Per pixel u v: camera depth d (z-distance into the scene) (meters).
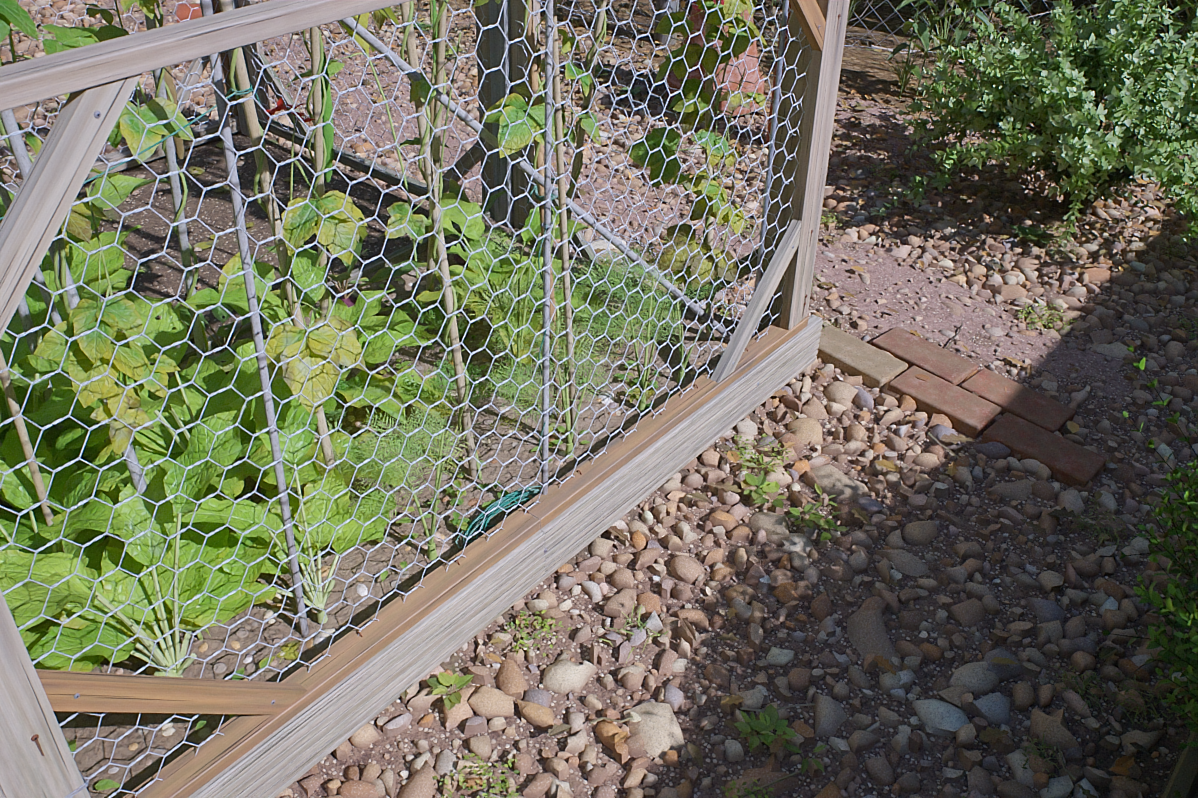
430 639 1.568
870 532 1.894
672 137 2.023
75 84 0.852
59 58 0.855
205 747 1.337
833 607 1.768
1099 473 2.064
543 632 1.707
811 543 1.887
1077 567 1.838
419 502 1.808
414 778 1.465
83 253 1.639
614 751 1.517
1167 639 1.223
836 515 1.953
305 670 1.440
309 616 1.600
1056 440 2.105
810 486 2.018
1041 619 1.749
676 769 1.508
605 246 2.746
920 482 2.011
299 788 1.461
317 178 1.819
